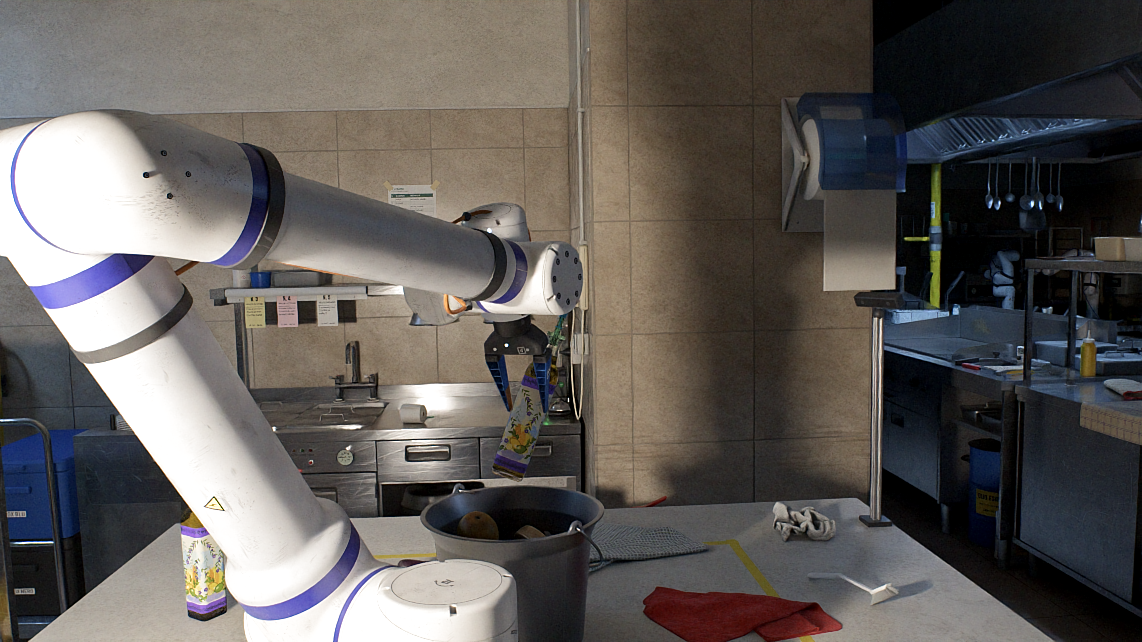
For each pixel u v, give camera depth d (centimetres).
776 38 271.2
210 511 88.0
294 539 93.0
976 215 949.4
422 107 367.5
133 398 79.9
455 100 369.1
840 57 273.1
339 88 365.3
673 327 276.5
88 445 303.8
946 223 930.3
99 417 368.7
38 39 354.8
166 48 358.9
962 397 434.9
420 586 93.9
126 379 78.7
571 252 113.0
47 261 72.0
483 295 104.2
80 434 306.3
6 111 356.2
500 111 370.1
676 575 171.6
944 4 488.6
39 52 355.2
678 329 276.7
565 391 352.1
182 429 82.4
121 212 63.3
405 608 88.4
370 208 85.7
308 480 307.4
